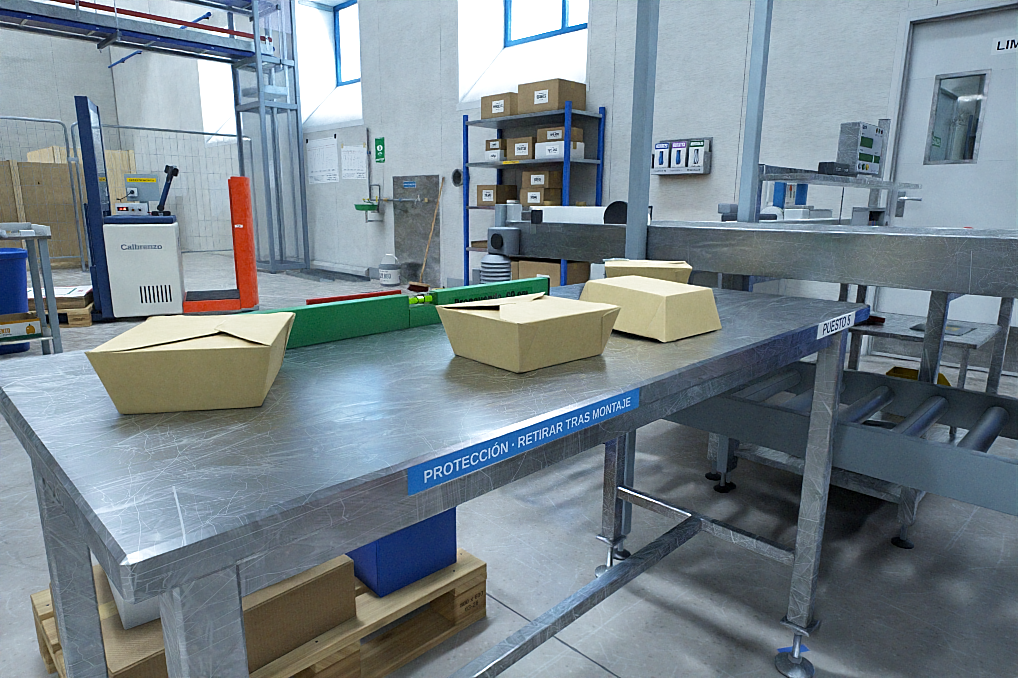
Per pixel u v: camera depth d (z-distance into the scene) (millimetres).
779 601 1610
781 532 1951
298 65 8648
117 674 975
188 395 565
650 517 2038
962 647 1447
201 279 8171
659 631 1493
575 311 742
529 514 2051
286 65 8577
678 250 1572
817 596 1632
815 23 4200
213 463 459
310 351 803
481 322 718
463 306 804
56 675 1340
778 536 1927
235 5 8511
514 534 1926
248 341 569
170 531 364
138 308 5214
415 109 7258
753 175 1992
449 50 6719
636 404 670
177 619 388
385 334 908
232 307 5513
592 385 660
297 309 817
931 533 1952
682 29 4858
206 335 605
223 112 11830
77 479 431
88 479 431
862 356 4255
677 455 2545
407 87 7303
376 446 492
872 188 2763
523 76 6320
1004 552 1848
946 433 2387
